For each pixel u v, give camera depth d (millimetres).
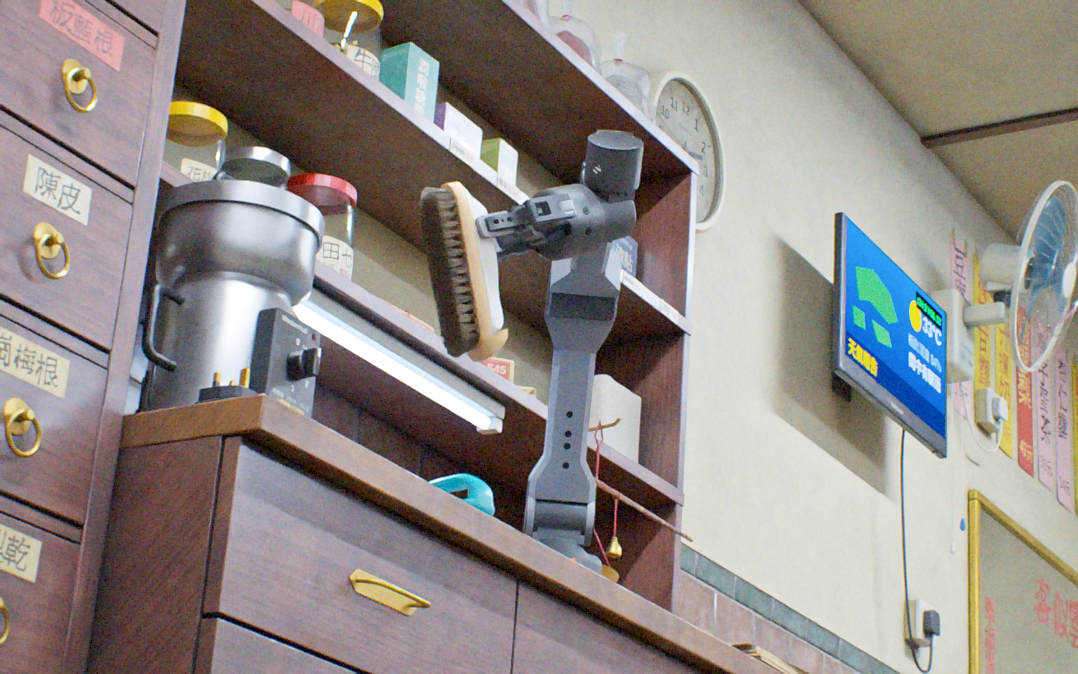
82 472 1938
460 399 2897
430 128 2866
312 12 2786
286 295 2209
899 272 4538
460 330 2137
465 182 2983
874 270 4417
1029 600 5300
